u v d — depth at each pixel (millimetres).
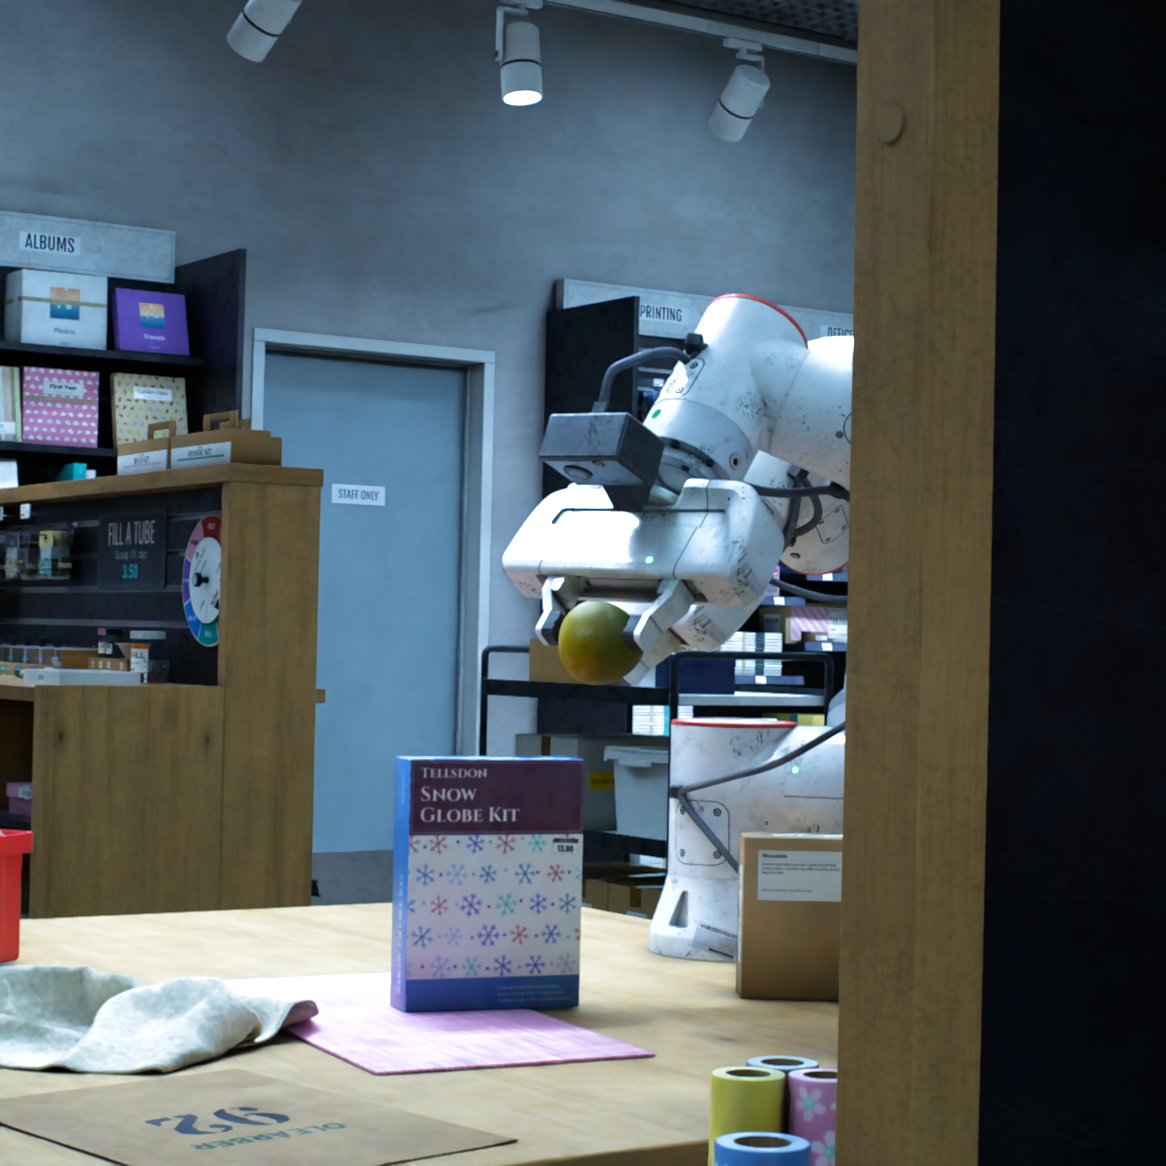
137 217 8037
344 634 8606
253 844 4638
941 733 907
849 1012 929
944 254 909
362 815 8645
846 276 9783
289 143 8358
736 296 1663
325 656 8563
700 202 9366
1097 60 959
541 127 8950
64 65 7890
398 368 8735
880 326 926
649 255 9227
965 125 915
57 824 4413
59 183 7881
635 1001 1875
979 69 919
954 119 912
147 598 5102
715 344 1639
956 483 911
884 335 924
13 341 7620
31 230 7743
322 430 8559
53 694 4410
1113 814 962
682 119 9318
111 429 7923
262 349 8289
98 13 7958
